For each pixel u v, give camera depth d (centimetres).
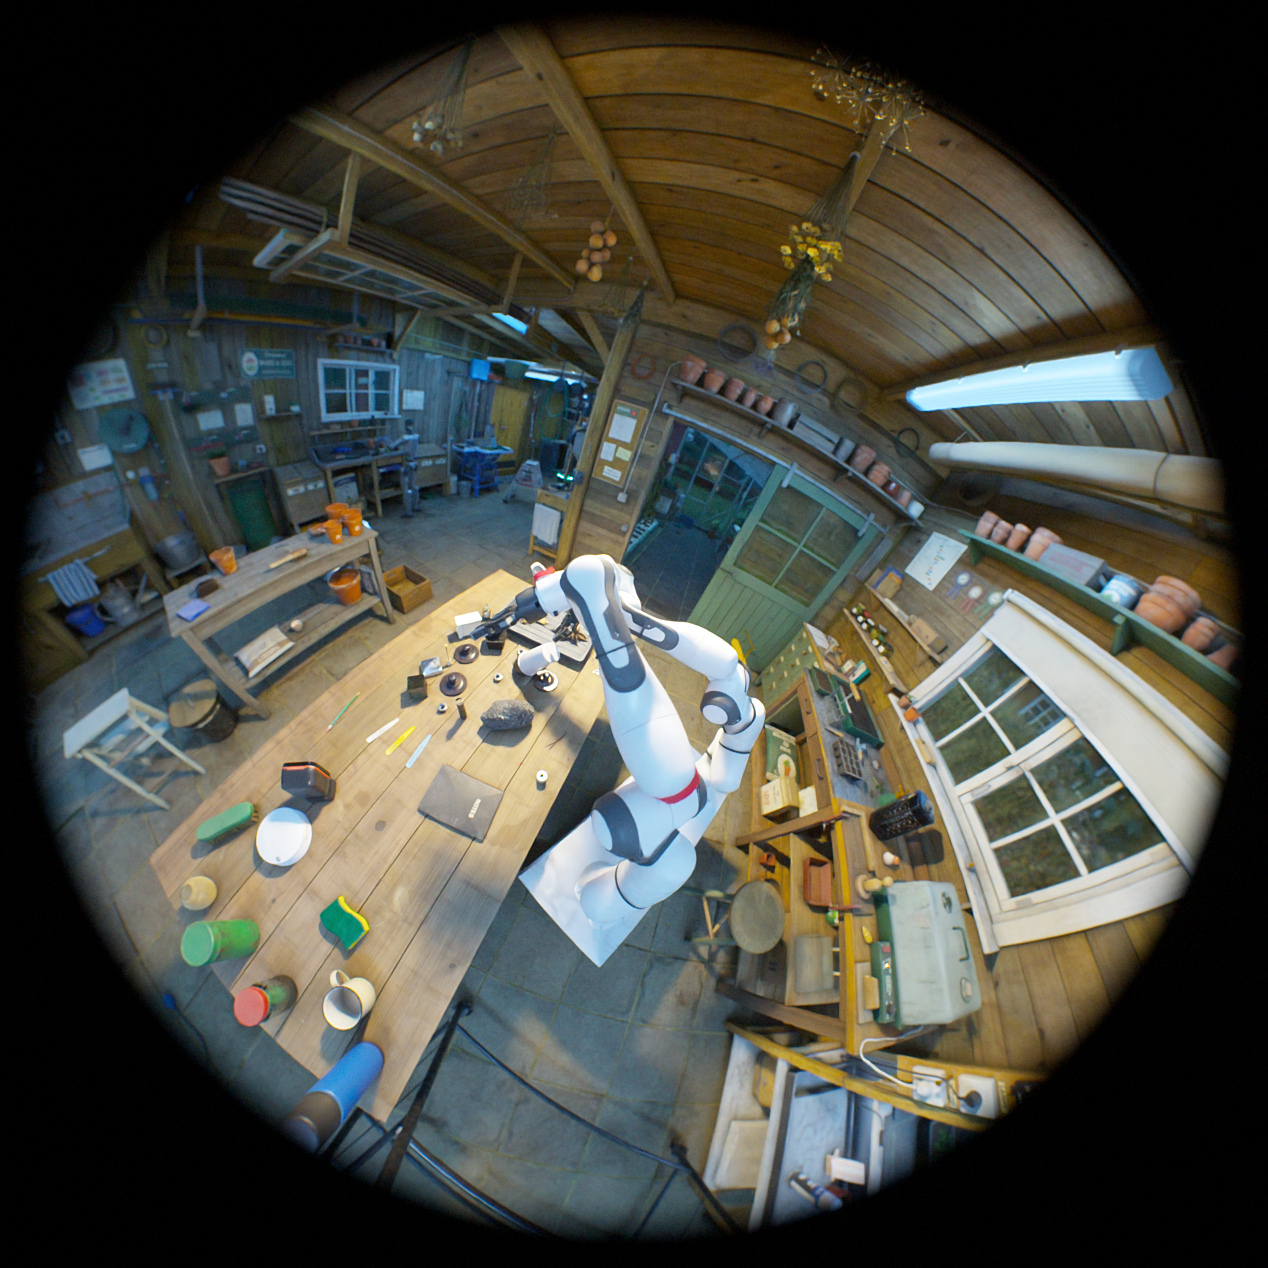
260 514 133.3
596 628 39.9
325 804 41.6
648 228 61.8
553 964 70.8
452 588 228.5
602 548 271.8
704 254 72.0
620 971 74.4
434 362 246.0
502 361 305.1
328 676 123.6
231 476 95.2
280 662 92.8
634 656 38.1
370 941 26.1
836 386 127.5
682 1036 52.3
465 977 55.1
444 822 54.2
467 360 285.2
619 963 77.4
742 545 220.6
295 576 88.8
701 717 215.6
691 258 78.1
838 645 206.7
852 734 127.0
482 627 52.5
